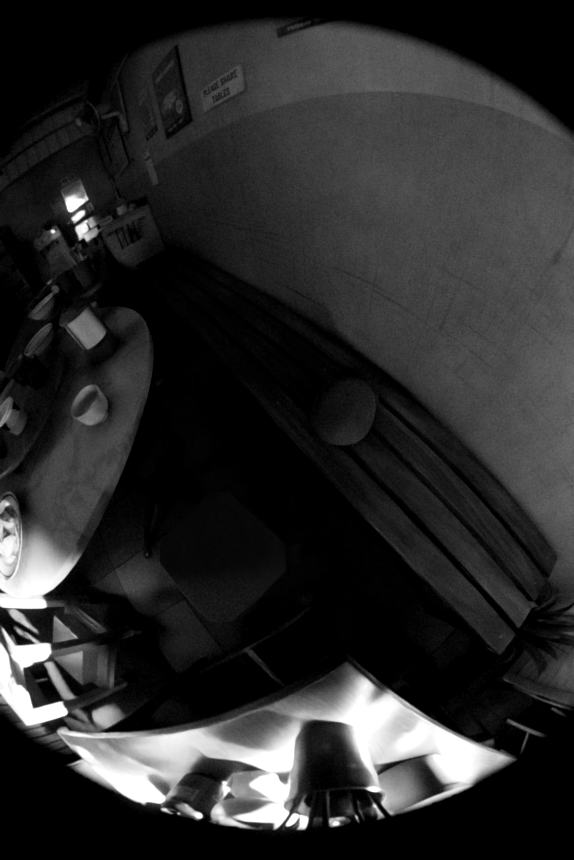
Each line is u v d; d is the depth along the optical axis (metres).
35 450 0.332
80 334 0.352
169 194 0.972
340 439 0.589
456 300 0.372
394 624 0.683
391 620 0.694
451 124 0.106
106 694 0.347
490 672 0.419
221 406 1.249
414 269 0.405
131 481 0.796
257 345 0.816
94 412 0.305
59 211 1.628
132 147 0.763
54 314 0.676
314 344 0.797
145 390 0.380
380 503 0.530
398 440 0.603
